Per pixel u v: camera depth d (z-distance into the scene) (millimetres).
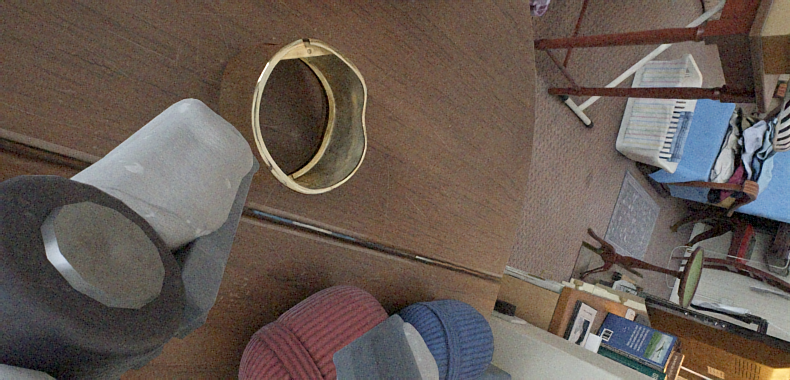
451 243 330
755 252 3890
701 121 2602
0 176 146
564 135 1962
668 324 1334
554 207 2055
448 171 309
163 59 171
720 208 3471
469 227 342
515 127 355
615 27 2073
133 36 162
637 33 1211
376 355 75
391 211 278
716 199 2897
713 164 2574
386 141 262
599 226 2510
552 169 1956
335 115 220
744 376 1337
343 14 222
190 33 175
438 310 279
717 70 3514
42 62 146
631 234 2933
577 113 1961
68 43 150
